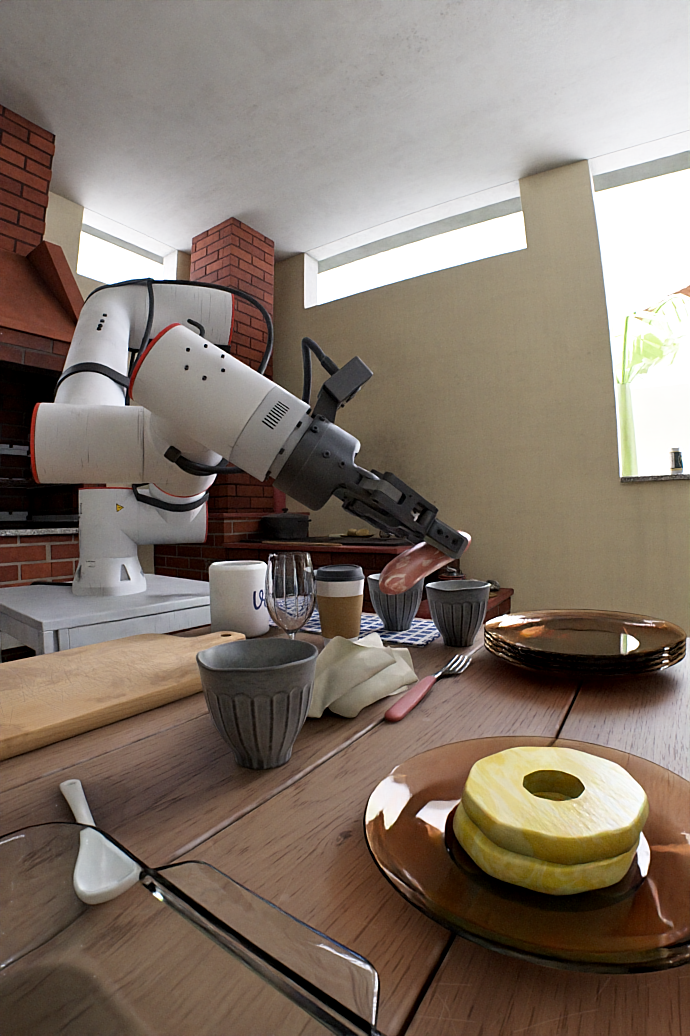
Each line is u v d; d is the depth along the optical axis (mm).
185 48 1487
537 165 2158
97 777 299
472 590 608
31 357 1619
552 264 2196
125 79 1591
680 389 4172
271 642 383
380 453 2714
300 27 1435
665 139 1908
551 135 1945
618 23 1396
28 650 2027
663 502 1946
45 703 381
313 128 1931
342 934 178
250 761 320
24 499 2047
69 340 1728
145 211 2463
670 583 1925
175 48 1483
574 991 147
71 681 440
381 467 2710
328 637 626
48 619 670
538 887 187
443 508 2508
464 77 1652
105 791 282
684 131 1852
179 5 1331
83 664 496
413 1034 135
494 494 2362
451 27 1440
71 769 306
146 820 255
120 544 923
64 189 2191
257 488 2732
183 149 2008
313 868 220
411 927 180
